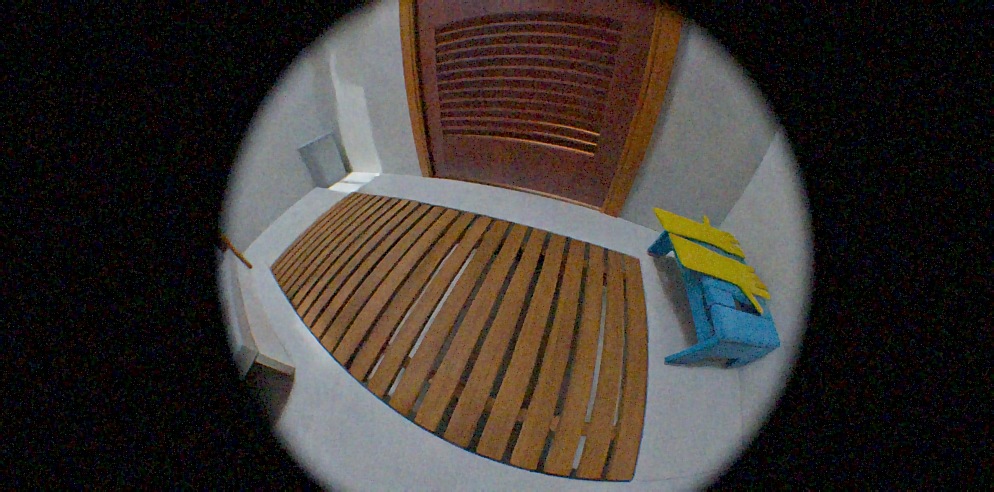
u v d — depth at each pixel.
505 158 0.527
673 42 0.151
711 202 0.365
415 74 0.357
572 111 0.377
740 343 0.149
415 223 0.477
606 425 0.197
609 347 0.280
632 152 0.379
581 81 0.317
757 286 0.197
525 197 0.568
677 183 0.385
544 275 0.376
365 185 0.635
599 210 0.552
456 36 0.278
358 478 0.105
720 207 0.357
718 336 0.161
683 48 0.152
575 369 0.258
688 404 0.195
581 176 0.493
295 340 0.217
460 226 0.462
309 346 0.220
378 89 0.408
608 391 0.232
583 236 0.462
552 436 0.230
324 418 0.149
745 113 0.166
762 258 0.221
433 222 0.475
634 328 0.302
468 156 0.555
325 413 0.155
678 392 0.213
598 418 0.205
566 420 0.206
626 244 0.454
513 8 0.202
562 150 0.457
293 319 0.243
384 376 0.224
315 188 0.675
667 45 0.162
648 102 0.277
